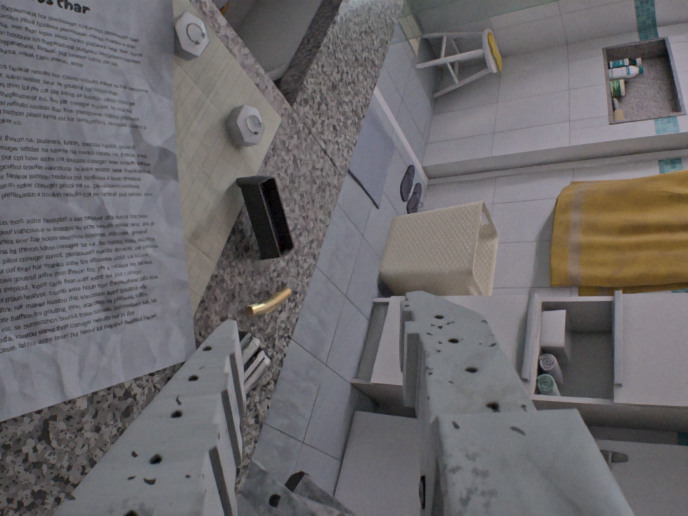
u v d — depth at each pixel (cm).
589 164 231.8
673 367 141.2
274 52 44.4
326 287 189.7
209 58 29.4
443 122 286.9
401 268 219.2
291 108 36.5
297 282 36.2
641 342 150.5
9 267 19.2
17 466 18.9
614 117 233.2
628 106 239.4
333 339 192.1
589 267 195.0
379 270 225.8
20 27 19.5
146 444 6.8
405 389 9.9
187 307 27.3
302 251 36.9
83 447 21.6
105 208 23.2
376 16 49.5
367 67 47.1
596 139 225.1
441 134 281.9
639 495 135.2
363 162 217.5
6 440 18.6
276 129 34.8
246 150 32.0
